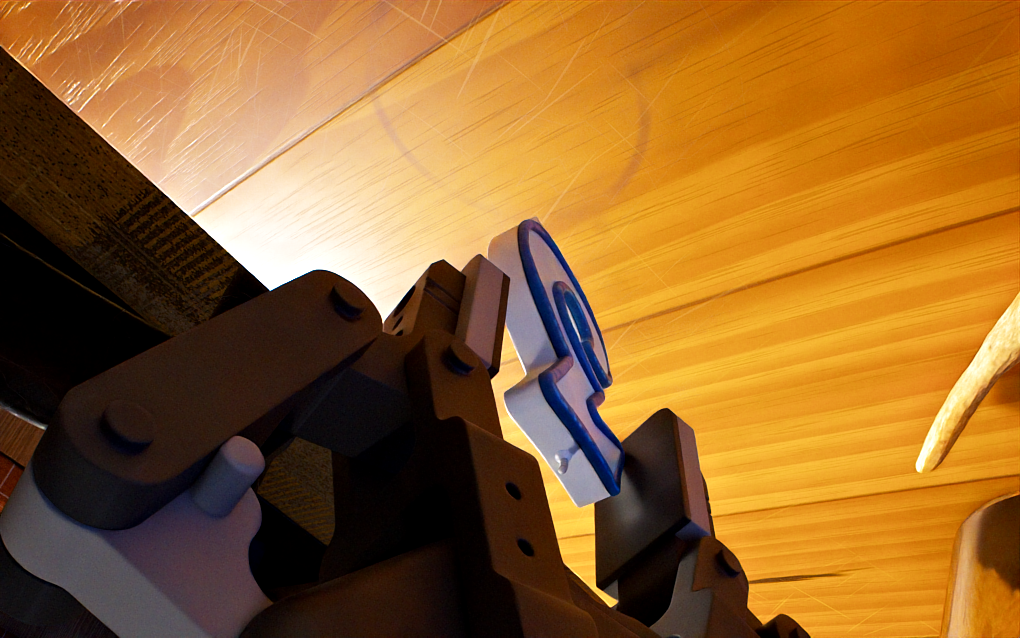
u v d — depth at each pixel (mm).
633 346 286
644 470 182
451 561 110
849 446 293
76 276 1587
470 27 208
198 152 269
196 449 90
